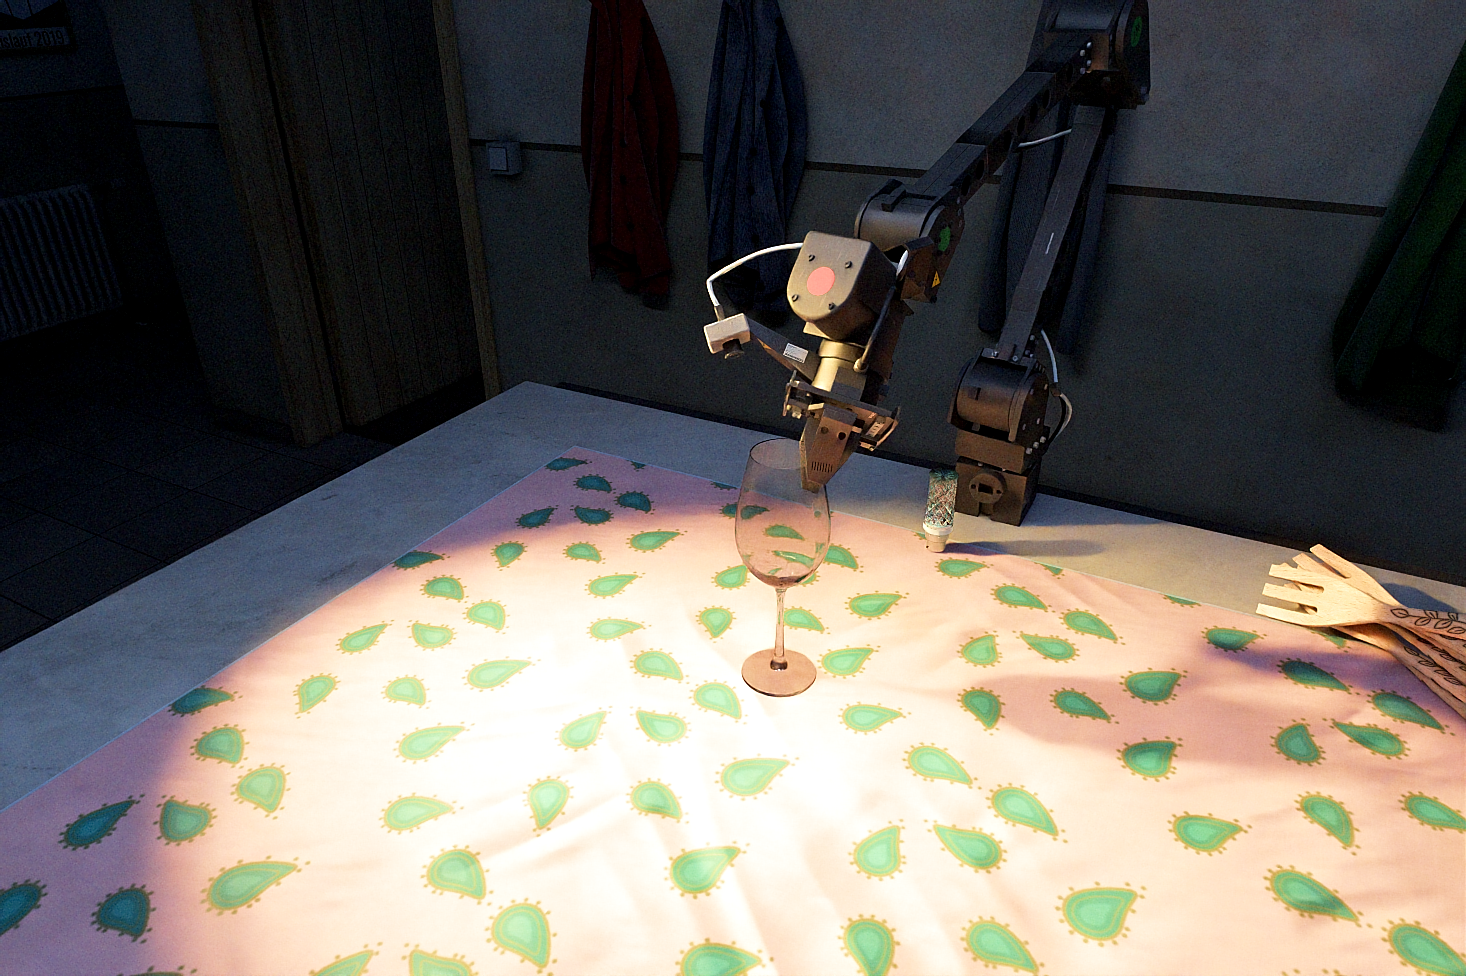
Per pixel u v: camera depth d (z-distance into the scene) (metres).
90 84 4.351
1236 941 0.617
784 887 0.663
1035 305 1.032
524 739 0.798
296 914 0.646
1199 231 1.771
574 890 0.663
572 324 2.590
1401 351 1.642
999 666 0.875
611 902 0.653
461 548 1.073
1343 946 0.611
